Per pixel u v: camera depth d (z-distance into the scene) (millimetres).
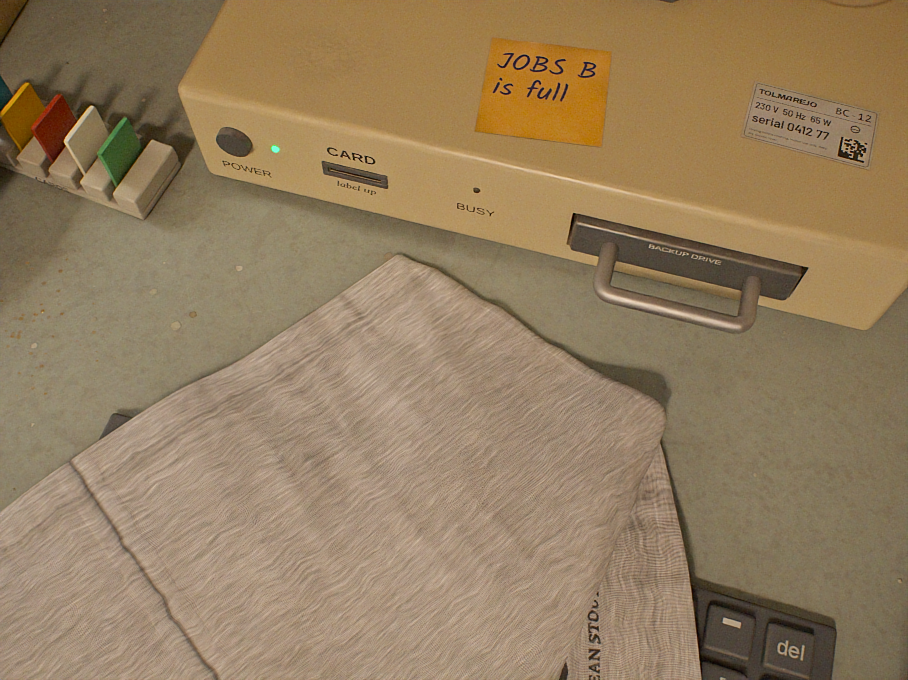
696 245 362
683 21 387
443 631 316
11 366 386
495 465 345
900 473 365
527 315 397
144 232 416
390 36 383
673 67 376
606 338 392
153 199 419
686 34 384
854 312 374
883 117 364
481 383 370
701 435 372
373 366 379
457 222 398
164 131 442
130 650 322
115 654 321
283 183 410
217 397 368
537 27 386
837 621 340
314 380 378
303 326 389
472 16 388
